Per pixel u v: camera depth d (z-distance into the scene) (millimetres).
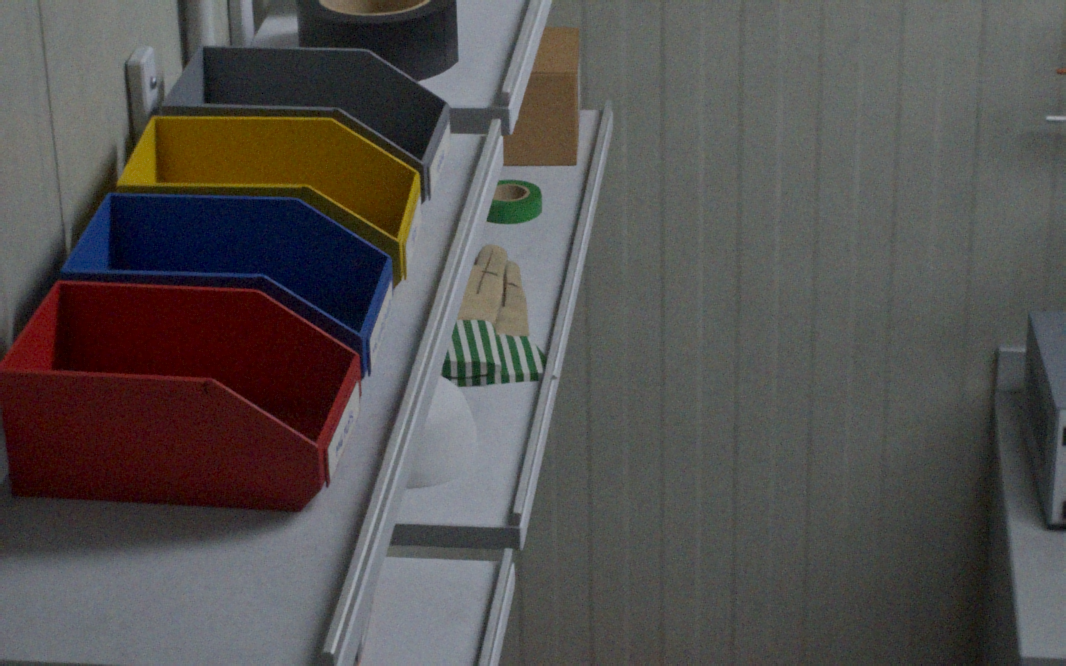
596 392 3400
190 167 1698
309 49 1787
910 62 3158
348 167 1689
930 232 3251
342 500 1404
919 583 3471
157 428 1383
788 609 3511
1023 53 3137
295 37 2023
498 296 2354
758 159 3234
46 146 1540
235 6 1991
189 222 1581
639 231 3294
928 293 3287
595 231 3301
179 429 1382
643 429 3416
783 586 3496
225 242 1584
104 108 1661
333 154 1686
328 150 1685
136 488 1402
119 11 1689
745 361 3357
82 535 1378
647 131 3235
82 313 1479
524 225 2533
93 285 1470
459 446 2109
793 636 3529
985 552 3440
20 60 1485
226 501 1397
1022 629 2842
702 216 3276
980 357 3318
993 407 3347
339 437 1417
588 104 3228
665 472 3441
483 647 1872
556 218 2545
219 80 1806
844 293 3300
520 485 2072
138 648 1283
